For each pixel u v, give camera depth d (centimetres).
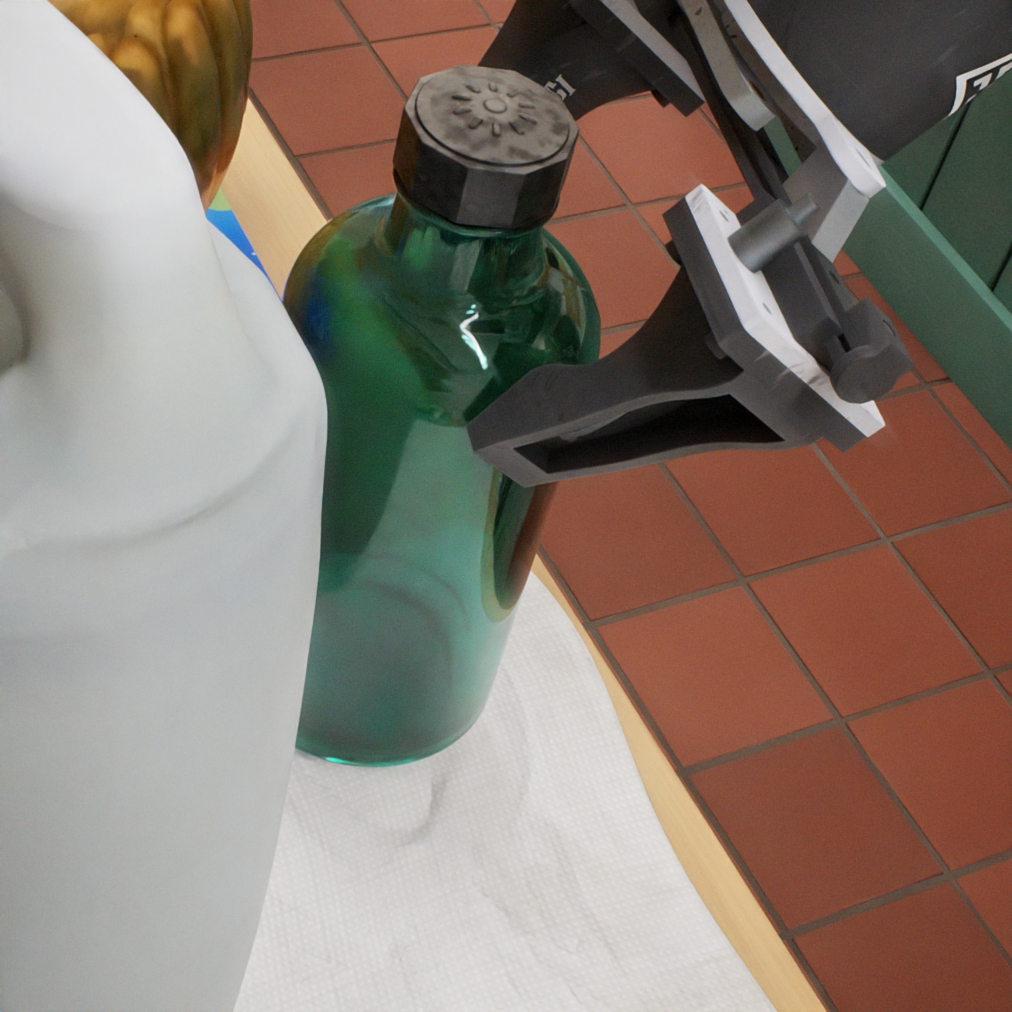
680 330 43.2
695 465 195.2
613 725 59.2
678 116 231.1
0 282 29.9
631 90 52.1
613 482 192.1
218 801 36.1
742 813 169.5
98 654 31.8
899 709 179.4
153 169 29.0
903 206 210.5
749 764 173.0
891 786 173.8
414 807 56.3
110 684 32.3
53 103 29.6
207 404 30.5
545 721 58.9
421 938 53.7
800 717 177.1
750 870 166.0
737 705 176.9
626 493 191.4
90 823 34.2
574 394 44.8
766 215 41.8
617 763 58.3
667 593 184.0
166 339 29.6
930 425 204.1
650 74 50.8
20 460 30.3
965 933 165.1
